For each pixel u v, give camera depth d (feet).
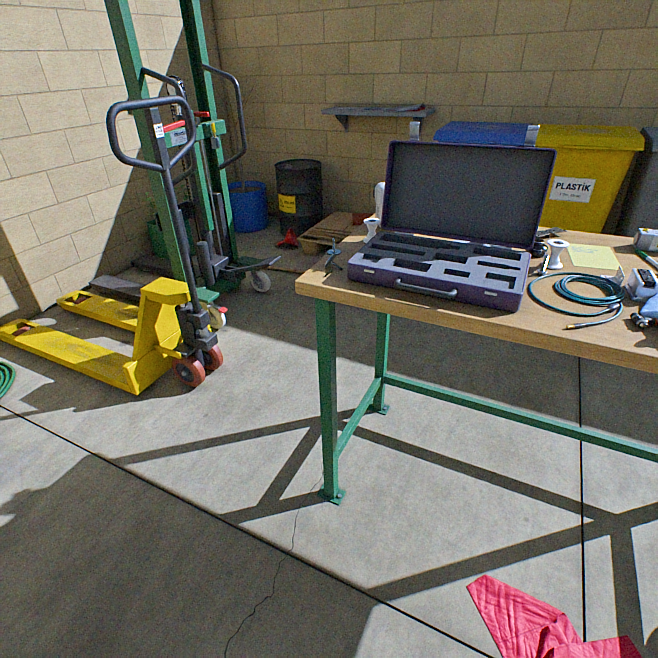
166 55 9.954
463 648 3.578
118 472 5.229
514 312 2.729
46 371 7.002
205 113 6.764
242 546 4.388
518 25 8.300
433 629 3.718
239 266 8.830
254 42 10.839
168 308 6.423
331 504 4.768
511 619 3.735
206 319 6.009
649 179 6.922
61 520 4.702
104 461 5.380
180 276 7.652
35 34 7.439
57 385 6.686
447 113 9.665
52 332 7.506
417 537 4.409
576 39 8.020
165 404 6.239
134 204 10.105
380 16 9.281
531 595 3.906
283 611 3.860
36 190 8.042
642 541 4.296
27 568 4.265
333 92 10.585
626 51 7.793
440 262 3.055
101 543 4.462
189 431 5.772
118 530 4.580
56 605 3.964
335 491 4.772
